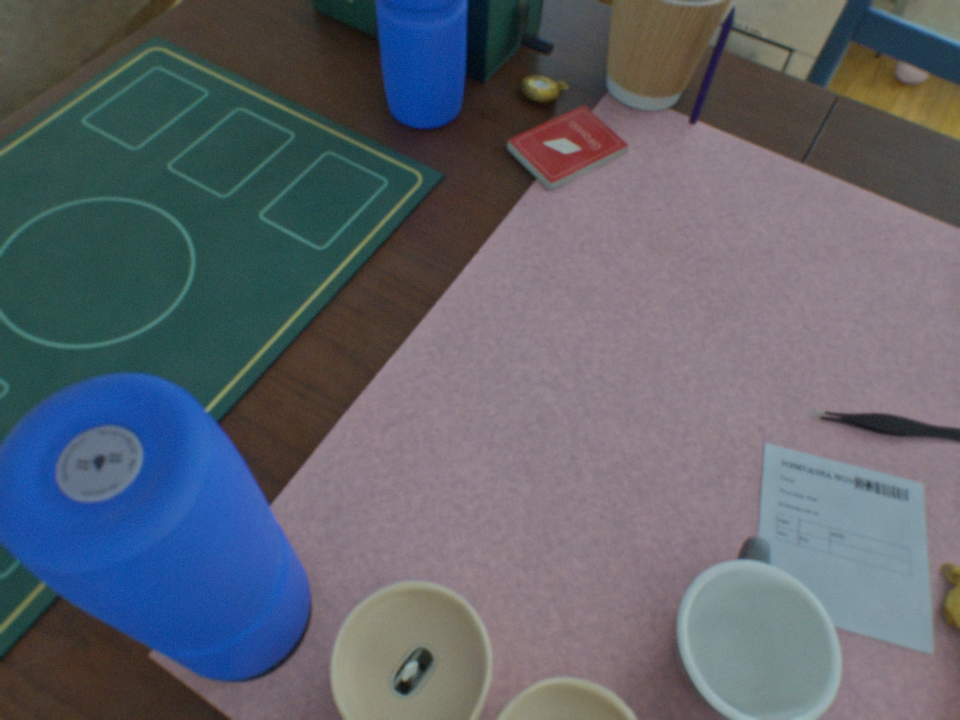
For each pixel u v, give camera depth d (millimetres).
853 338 563
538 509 480
